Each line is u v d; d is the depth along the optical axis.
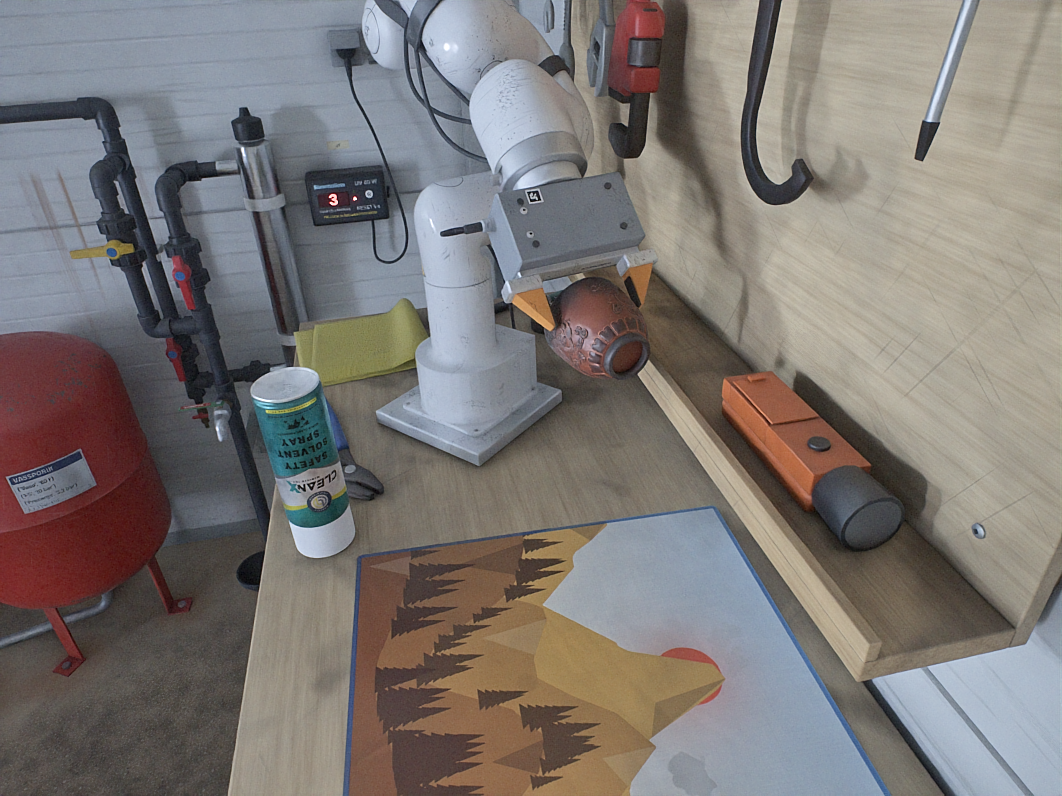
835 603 0.377
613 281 0.805
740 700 0.549
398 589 0.664
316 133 1.542
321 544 0.695
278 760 0.525
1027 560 0.360
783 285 0.551
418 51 0.654
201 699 1.563
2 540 1.377
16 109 1.343
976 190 0.359
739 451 0.518
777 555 0.433
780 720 0.533
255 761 0.525
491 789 0.498
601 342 0.533
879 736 0.520
